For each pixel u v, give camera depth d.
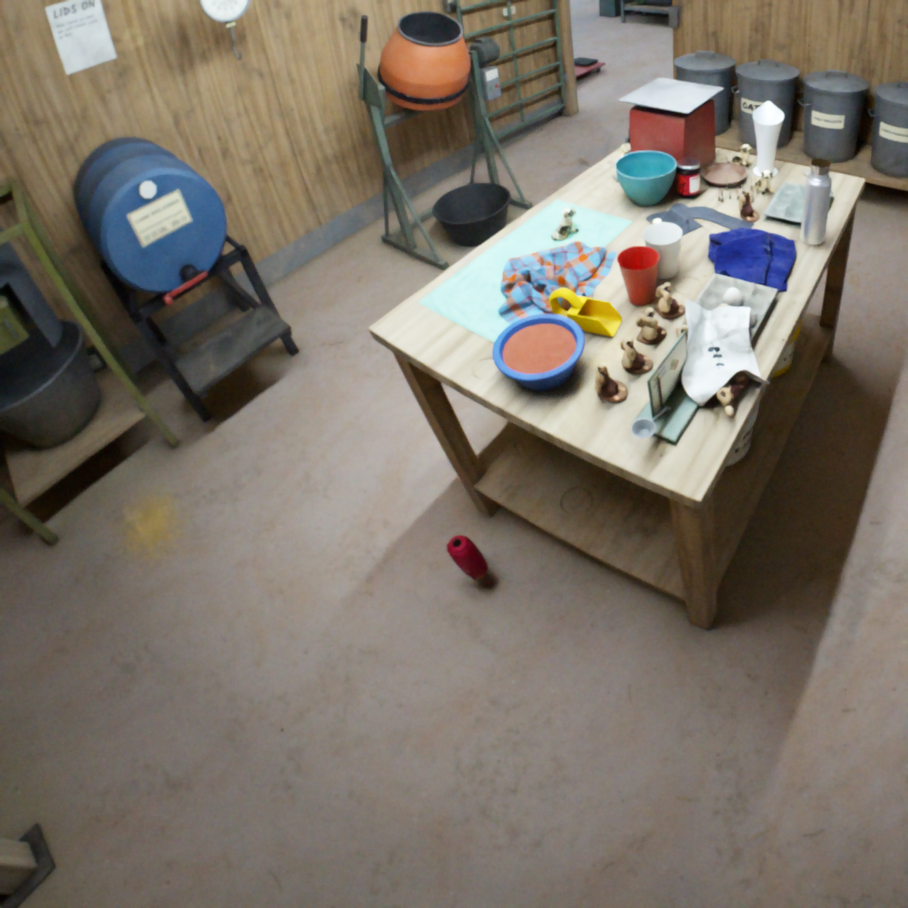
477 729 0.900
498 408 0.947
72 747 0.488
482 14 3.406
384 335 1.068
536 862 0.651
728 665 1.133
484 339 1.097
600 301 1.167
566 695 1.019
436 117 3.236
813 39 3.397
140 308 1.287
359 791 0.692
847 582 1.355
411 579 1.225
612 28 7.345
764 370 1.078
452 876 0.585
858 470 1.715
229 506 1.259
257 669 0.863
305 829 0.576
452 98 2.498
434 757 0.813
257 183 2.171
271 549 1.181
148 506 1.147
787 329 1.189
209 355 1.469
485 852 0.648
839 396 2.016
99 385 1.300
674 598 1.297
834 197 1.721
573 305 1.132
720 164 1.852
